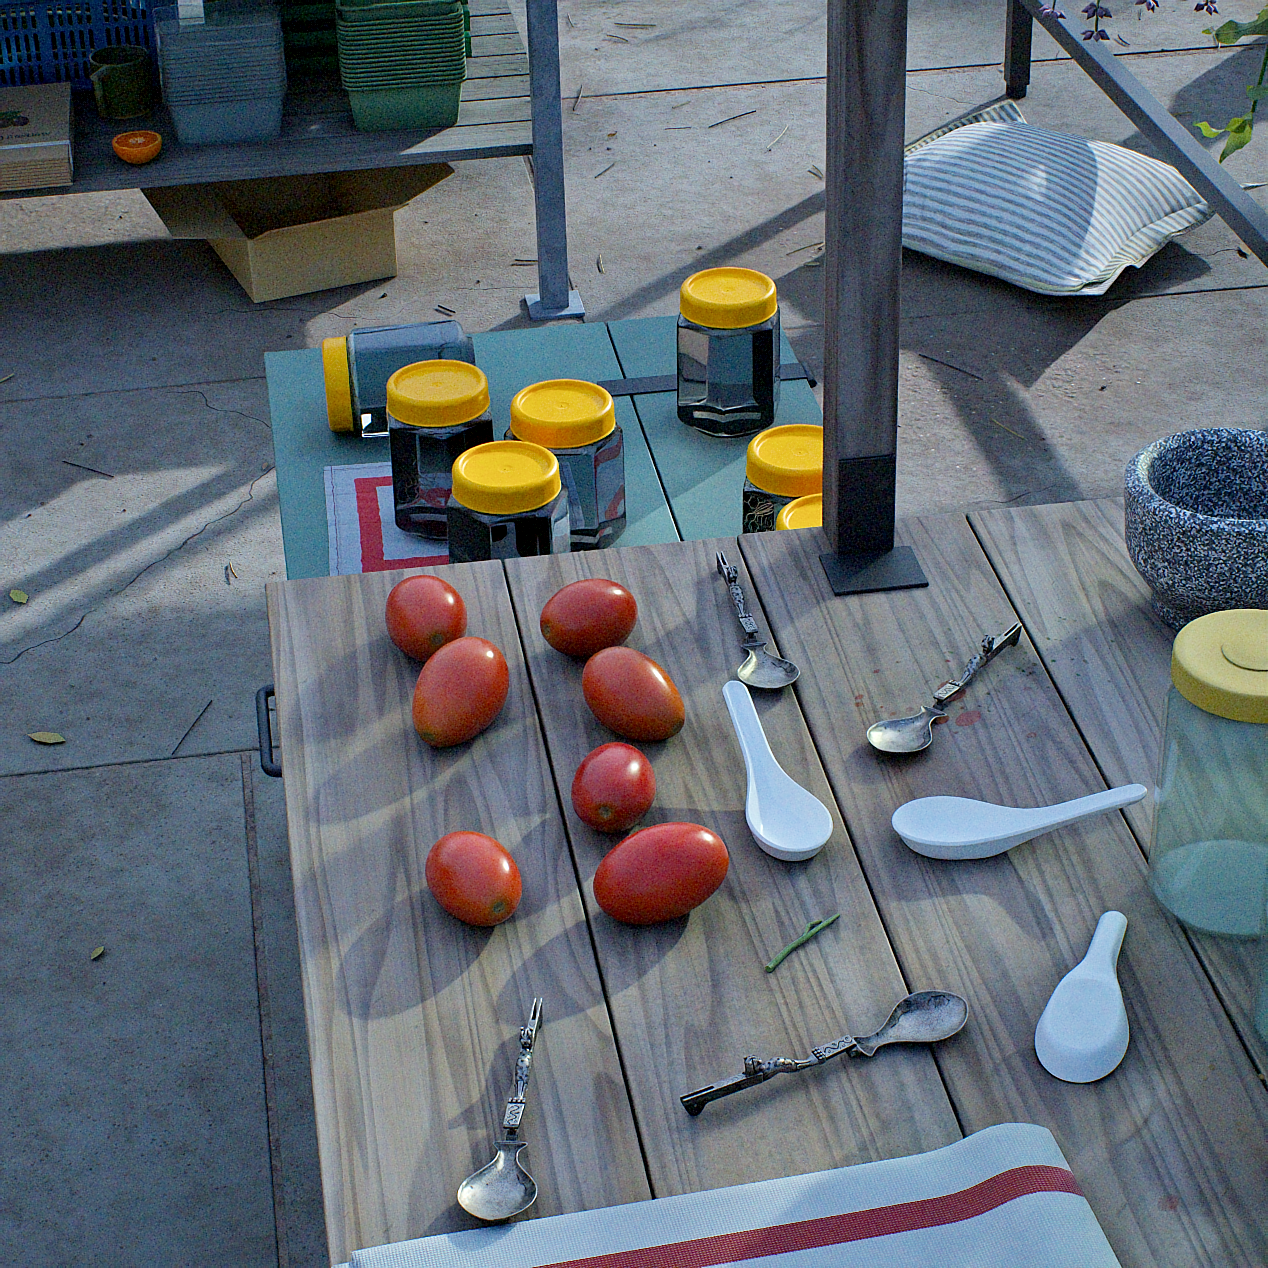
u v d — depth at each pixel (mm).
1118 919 1474
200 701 3316
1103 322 4117
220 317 4207
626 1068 1397
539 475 2305
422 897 1520
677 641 1733
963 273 4269
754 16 5261
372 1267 1276
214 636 3438
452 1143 1353
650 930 1490
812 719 1657
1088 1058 1374
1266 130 4729
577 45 5153
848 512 1797
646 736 1628
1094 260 4117
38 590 3542
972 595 1771
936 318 4142
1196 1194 1310
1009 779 1599
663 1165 1337
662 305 4203
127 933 2942
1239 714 1398
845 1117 1362
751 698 1677
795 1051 1404
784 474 2294
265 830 3092
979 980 1448
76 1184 2620
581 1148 1348
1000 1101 1369
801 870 1532
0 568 3592
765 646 1726
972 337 4082
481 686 1630
